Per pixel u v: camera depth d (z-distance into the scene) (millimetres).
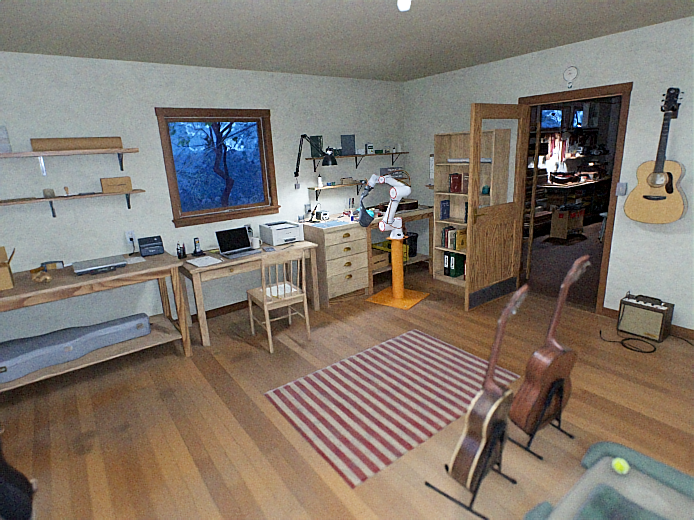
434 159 4725
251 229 4303
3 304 2635
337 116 4751
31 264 3253
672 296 3355
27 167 3128
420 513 1870
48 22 2377
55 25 2434
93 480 2161
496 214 4027
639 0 2525
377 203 5378
